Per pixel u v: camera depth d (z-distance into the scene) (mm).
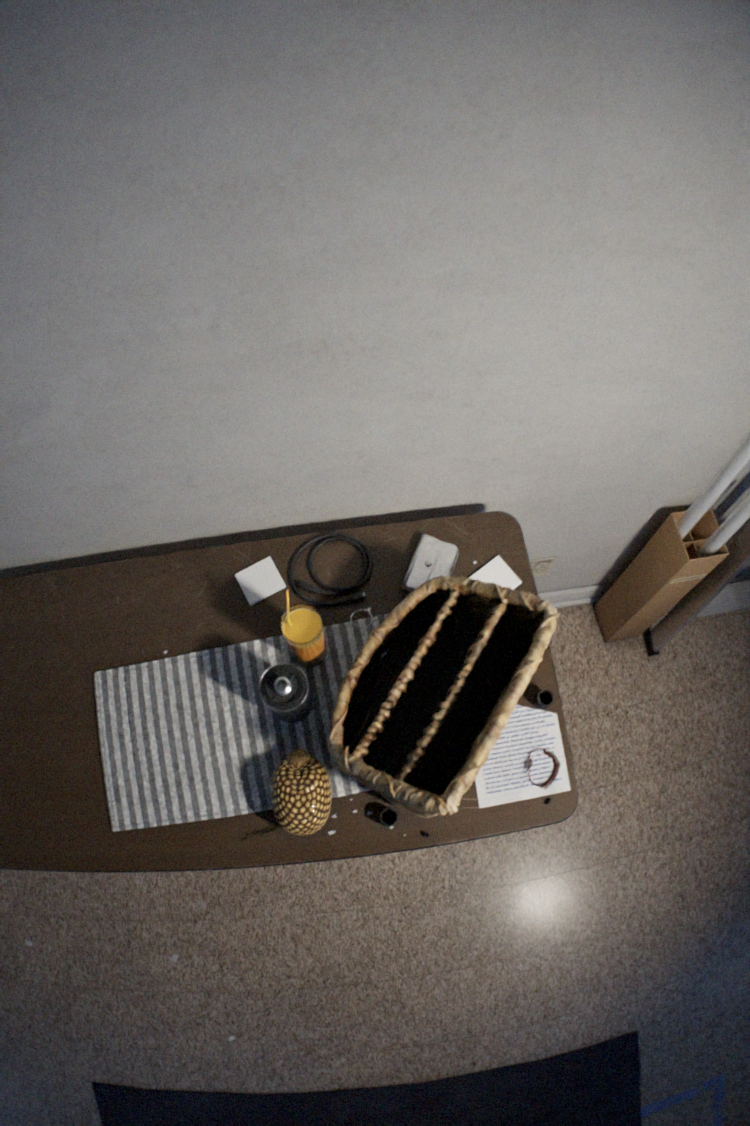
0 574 1304
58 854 1006
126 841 1019
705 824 1666
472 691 1087
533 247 698
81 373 800
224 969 1553
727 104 463
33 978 1511
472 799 1041
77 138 470
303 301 754
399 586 1192
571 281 755
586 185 603
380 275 728
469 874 1654
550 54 438
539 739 1076
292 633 1020
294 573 1206
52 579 1214
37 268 614
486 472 1203
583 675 1868
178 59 415
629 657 1884
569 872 1641
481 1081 1391
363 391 941
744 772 1719
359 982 1538
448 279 744
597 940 1554
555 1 376
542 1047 1429
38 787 1054
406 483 1208
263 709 1106
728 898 1565
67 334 726
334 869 1670
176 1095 1374
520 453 1152
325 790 993
